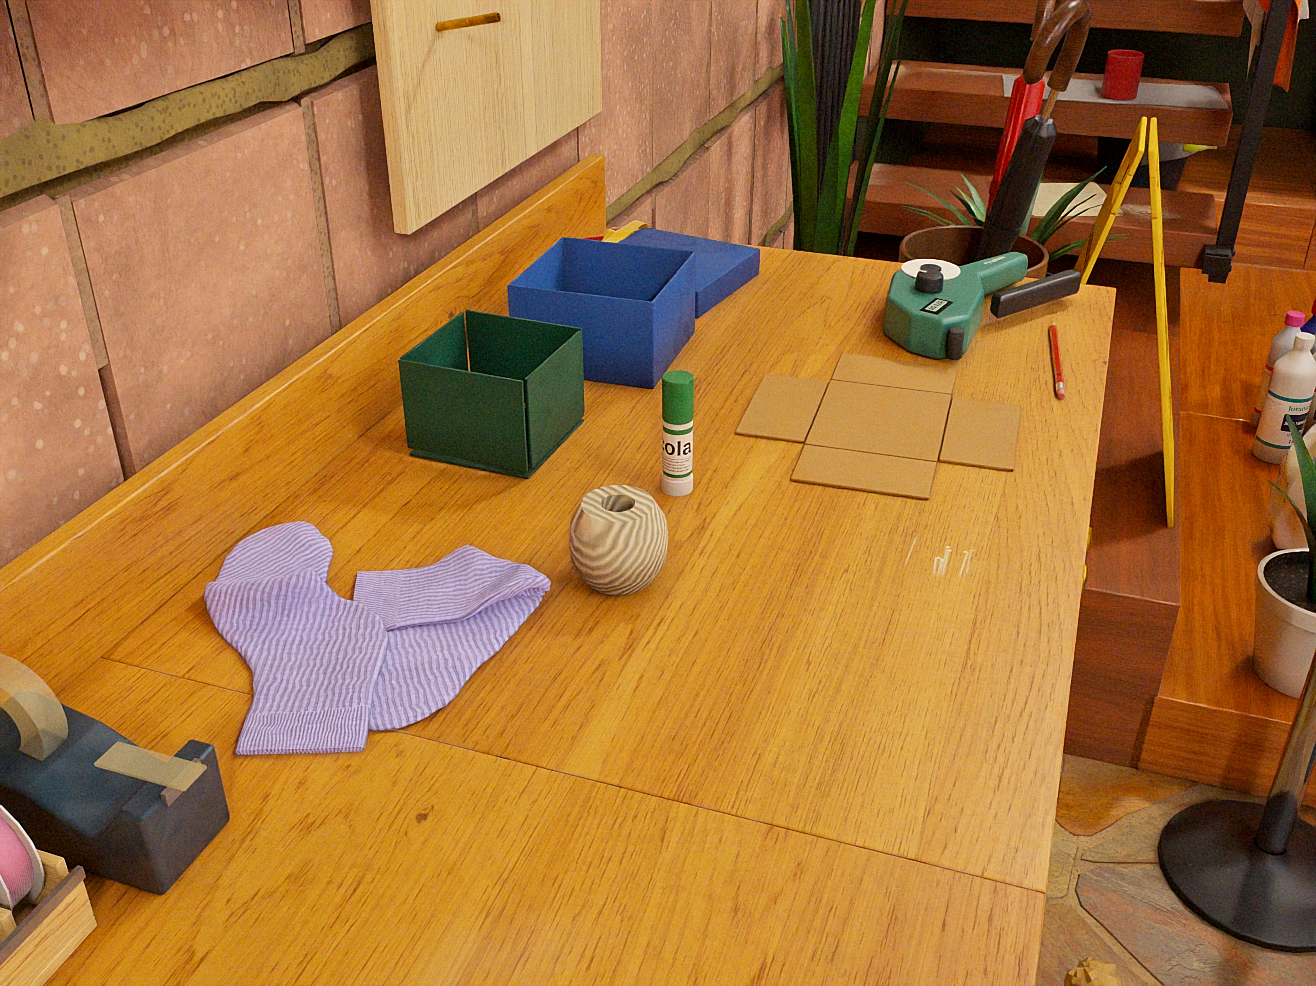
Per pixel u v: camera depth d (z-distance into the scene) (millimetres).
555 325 1086
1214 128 2917
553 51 1342
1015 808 717
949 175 3124
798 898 661
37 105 764
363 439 1095
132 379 882
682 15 1835
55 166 781
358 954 631
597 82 1469
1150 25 3117
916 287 1275
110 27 807
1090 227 2824
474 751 758
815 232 1932
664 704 794
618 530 866
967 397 1165
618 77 1637
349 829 703
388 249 1171
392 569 923
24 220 766
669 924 647
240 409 944
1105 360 1234
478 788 731
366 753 756
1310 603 1940
